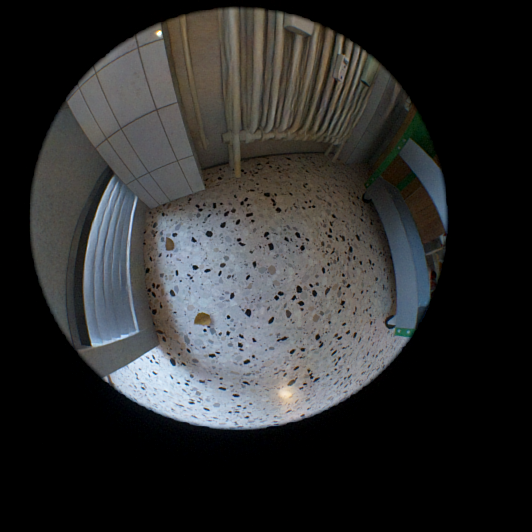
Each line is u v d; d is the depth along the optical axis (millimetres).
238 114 223
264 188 405
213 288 250
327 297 217
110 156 150
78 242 78
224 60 118
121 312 117
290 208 362
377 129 270
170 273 264
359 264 247
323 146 551
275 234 319
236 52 79
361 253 264
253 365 139
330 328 167
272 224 334
